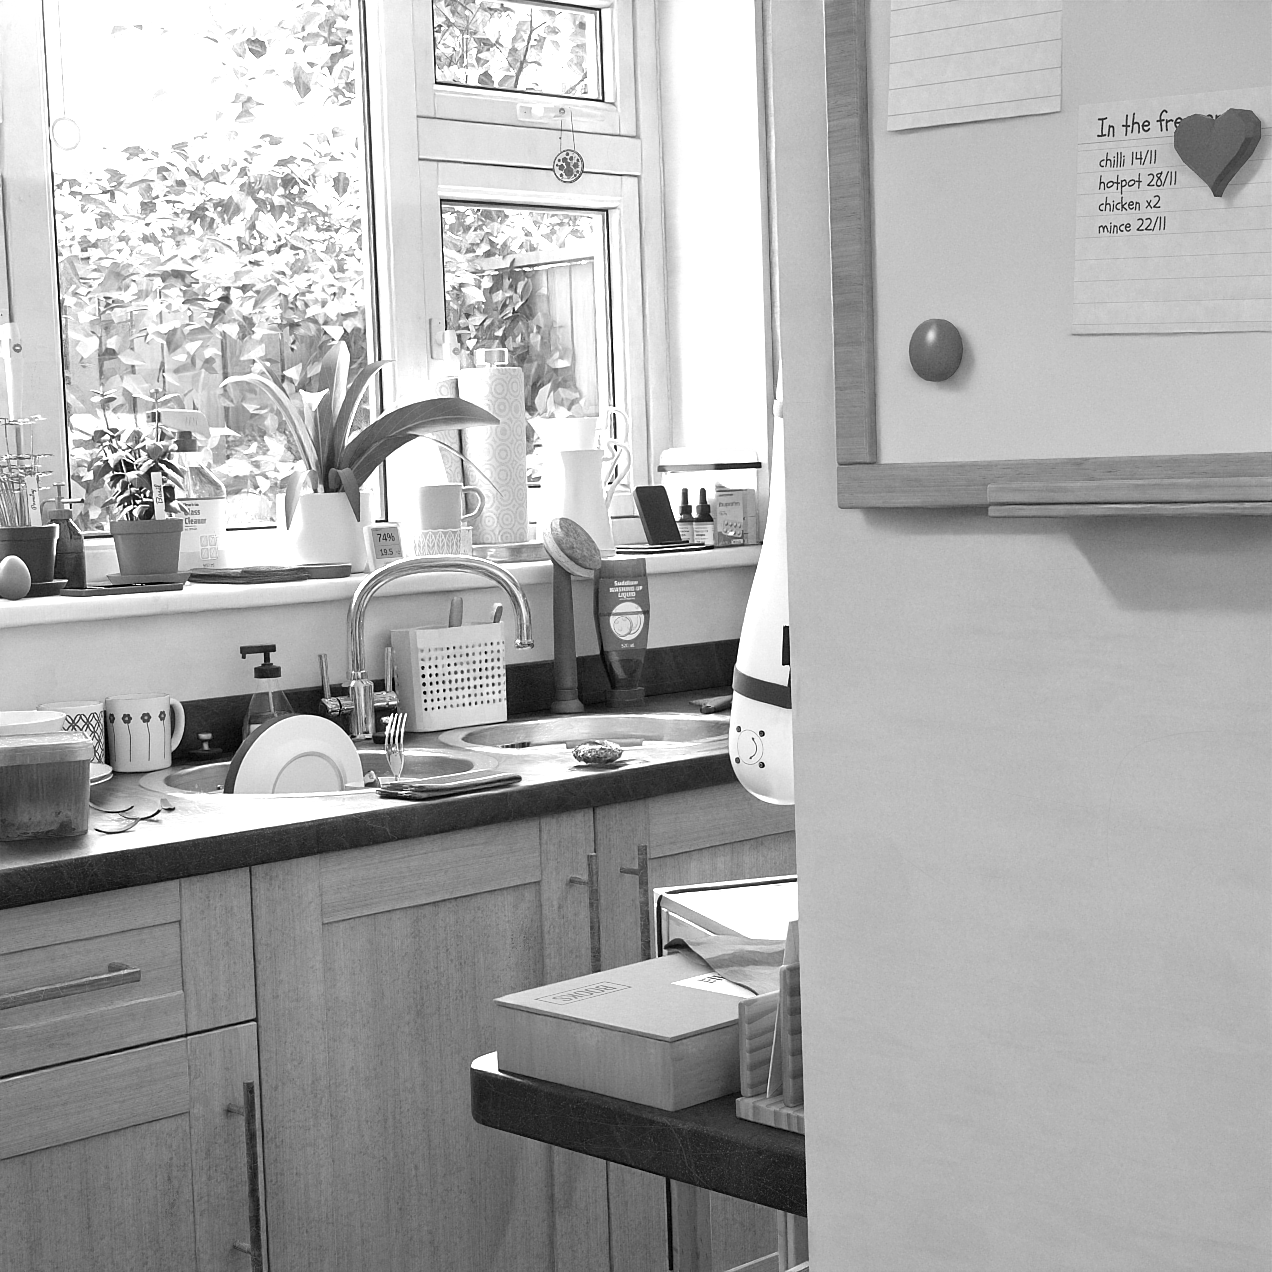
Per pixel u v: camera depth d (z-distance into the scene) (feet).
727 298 12.948
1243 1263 3.441
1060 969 3.641
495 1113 4.903
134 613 9.982
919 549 3.780
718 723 10.951
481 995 8.974
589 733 11.294
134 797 9.048
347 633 10.643
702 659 12.433
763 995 4.519
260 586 10.439
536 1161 9.195
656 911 8.240
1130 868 3.531
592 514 12.002
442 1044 8.849
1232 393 3.302
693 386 13.194
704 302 13.080
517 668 11.542
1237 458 3.278
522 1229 9.155
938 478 3.669
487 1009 8.997
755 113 12.688
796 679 4.000
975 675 3.717
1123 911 3.546
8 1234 7.623
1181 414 3.365
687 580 12.420
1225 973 3.424
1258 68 3.233
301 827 8.272
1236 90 3.258
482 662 11.050
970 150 3.603
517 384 11.862
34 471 10.065
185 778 9.800
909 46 3.668
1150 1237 3.558
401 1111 8.723
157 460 10.550
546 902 9.169
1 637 9.681
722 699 11.377
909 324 3.717
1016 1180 3.737
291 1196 8.373
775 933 7.444
